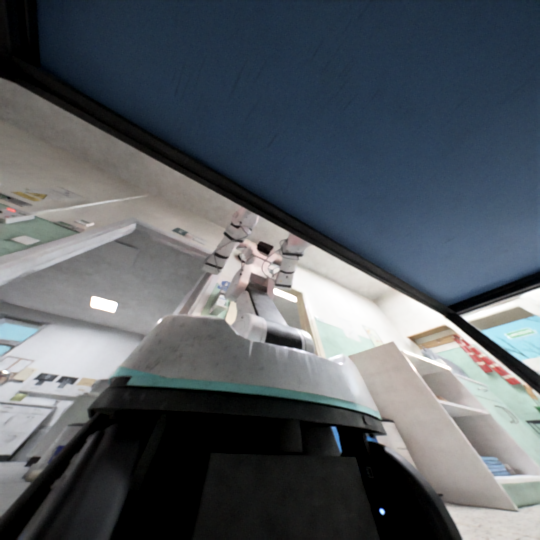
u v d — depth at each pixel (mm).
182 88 334
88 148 2289
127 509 156
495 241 554
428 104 343
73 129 2157
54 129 2160
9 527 182
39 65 316
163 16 280
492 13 273
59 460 227
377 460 340
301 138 384
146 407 203
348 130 373
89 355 4782
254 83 328
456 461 941
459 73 315
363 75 319
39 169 1753
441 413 1079
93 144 2259
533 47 294
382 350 1553
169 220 2288
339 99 341
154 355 256
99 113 330
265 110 353
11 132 2010
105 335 5325
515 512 743
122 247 3340
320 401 272
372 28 284
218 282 1806
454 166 415
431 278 671
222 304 1498
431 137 378
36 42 297
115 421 277
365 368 1573
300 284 2841
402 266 632
